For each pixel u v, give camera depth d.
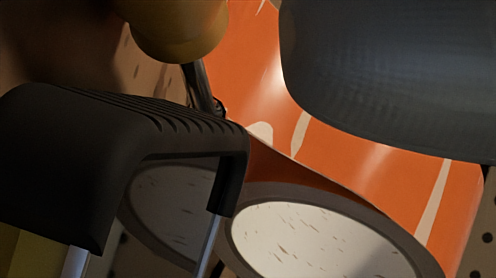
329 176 0.454
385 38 0.130
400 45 0.129
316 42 0.132
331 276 0.544
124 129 0.251
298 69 0.133
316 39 0.132
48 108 0.252
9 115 0.250
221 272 0.580
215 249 0.531
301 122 0.461
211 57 0.440
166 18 0.306
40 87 0.260
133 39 0.340
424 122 0.132
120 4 0.307
